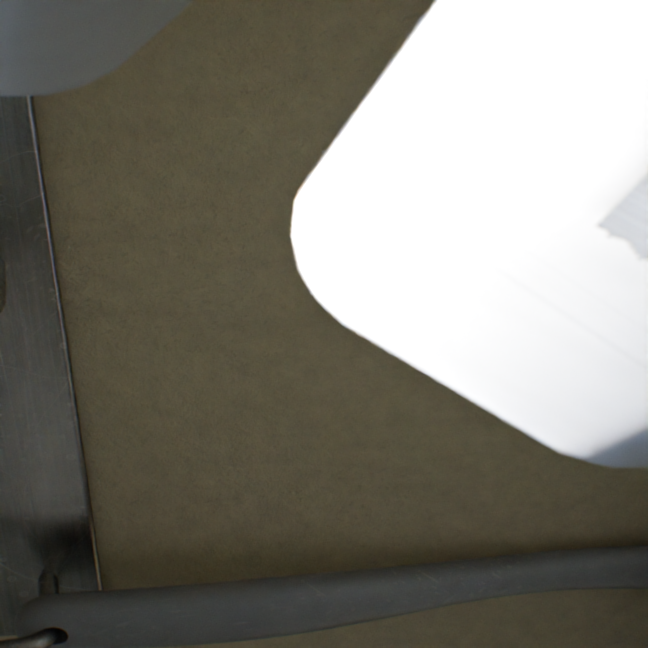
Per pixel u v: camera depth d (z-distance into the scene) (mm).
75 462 453
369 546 484
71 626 453
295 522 476
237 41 378
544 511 478
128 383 441
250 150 397
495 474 468
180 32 376
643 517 482
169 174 400
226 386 443
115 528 475
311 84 386
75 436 447
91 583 483
